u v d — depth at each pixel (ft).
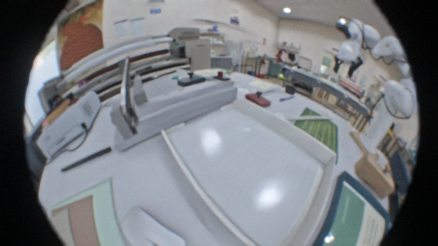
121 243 0.178
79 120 0.640
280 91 1.769
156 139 0.803
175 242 0.263
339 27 0.411
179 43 3.683
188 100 0.904
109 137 0.766
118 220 0.282
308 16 6.417
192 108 0.940
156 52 3.920
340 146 0.735
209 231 0.358
